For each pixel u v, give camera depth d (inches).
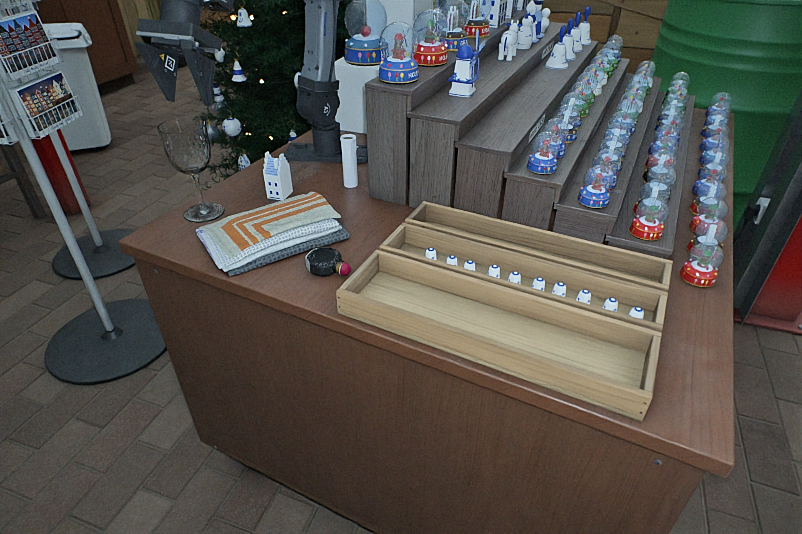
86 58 103.40
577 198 33.16
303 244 33.32
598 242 33.01
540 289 29.13
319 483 40.97
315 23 38.84
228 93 71.68
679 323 28.01
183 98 139.60
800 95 59.03
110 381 59.85
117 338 64.33
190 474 50.41
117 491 49.10
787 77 62.07
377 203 38.71
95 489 49.28
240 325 33.92
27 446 53.27
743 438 53.70
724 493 48.86
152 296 37.32
